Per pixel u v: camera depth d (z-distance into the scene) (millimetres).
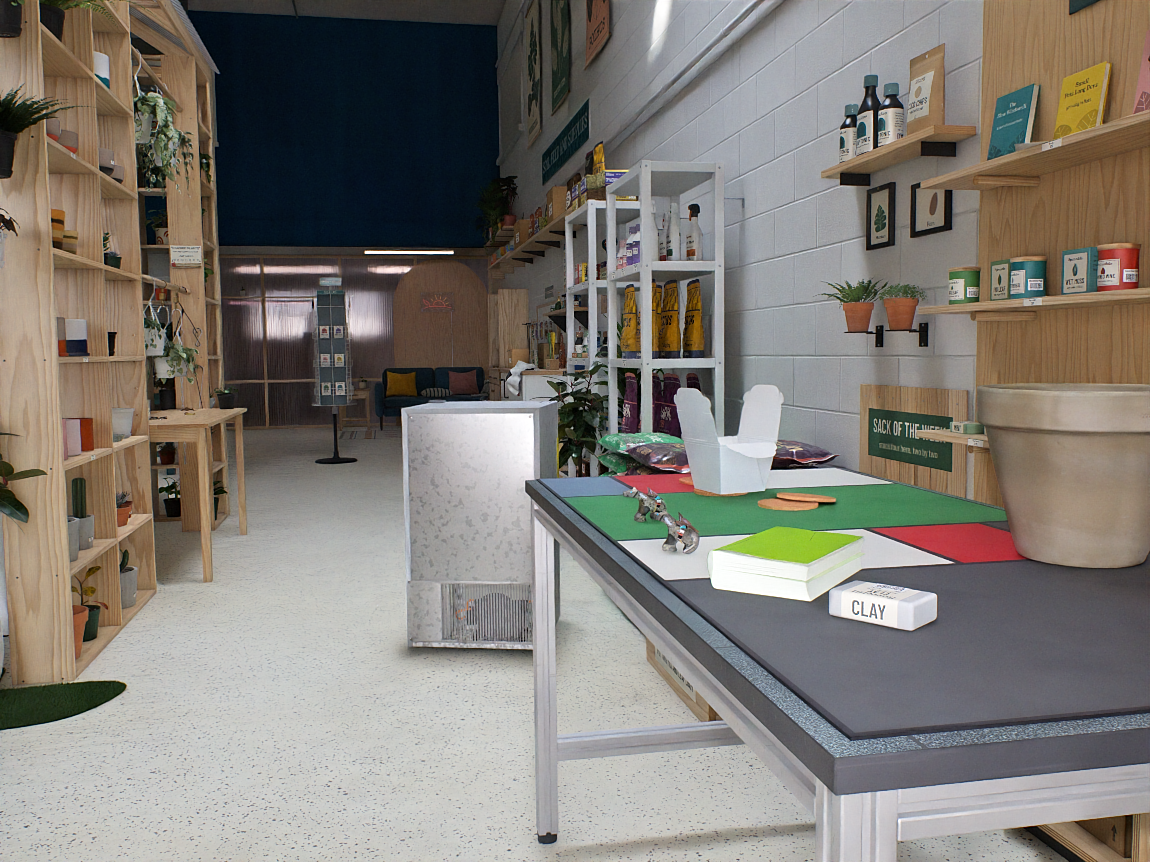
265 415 14135
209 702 2965
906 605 918
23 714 2873
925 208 2950
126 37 4143
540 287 10032
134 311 4231
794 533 1191
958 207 2797
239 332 17314
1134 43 2107
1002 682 777
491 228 12285
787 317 3989
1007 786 685
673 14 5374
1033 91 2408
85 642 3541
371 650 3464
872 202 3264
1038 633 908
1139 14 2091
